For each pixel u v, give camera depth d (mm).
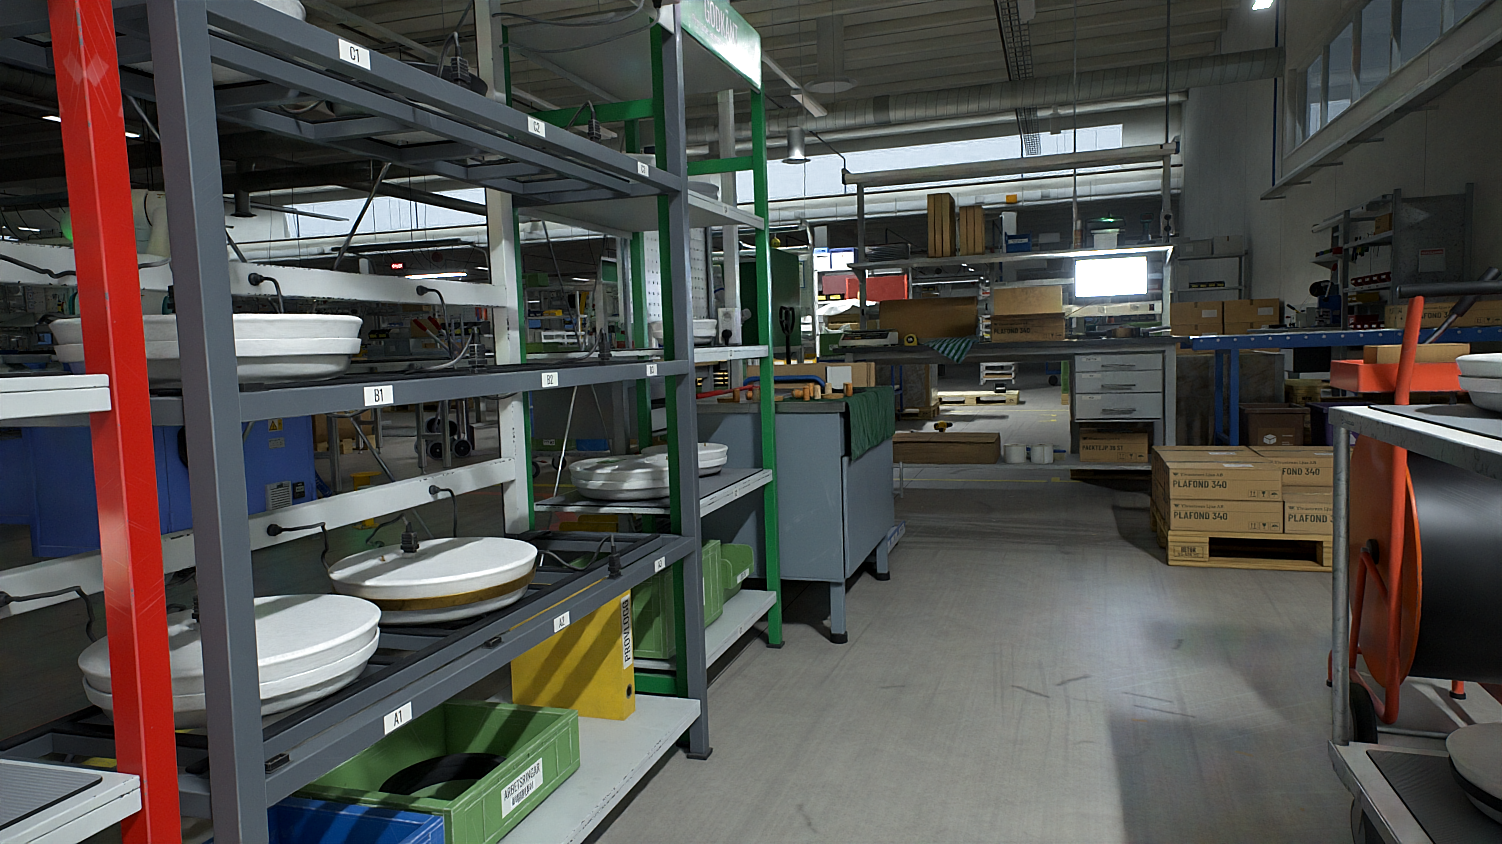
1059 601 3389
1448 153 6765
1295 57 11039
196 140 925
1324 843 1782
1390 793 1550
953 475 6511
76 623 3593
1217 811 1903
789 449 2977
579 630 2098
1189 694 2503
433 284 1950
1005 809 1928
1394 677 2020
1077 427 6140
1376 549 2197
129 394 911
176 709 1101
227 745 963
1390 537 1989
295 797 1554
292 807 1497
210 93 941
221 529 946
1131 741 2228
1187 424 5946
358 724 1138
